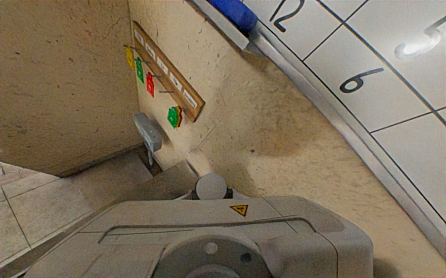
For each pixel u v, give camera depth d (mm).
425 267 160
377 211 174
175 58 329
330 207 224
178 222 78
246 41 129
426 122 105
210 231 54
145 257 51
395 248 177
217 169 460
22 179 757
